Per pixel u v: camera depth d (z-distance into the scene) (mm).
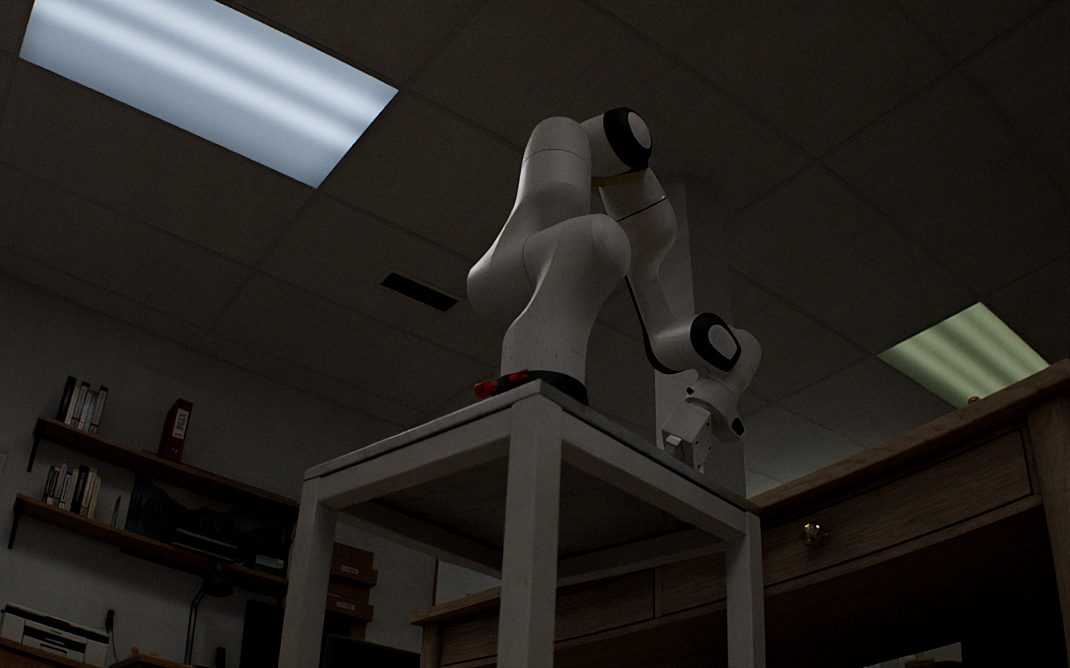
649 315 1639
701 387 1560
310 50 2499
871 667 1749
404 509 1109
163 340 3990
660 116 2675
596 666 1538
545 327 1136
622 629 1310
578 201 1290
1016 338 3615
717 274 2745
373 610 4009
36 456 3371
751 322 3630
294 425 4255
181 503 3721
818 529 1039
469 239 3260
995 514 864
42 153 2884
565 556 1241
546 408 824
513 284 1221
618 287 3471
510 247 1241
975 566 1005
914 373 3924
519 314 1252
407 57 2519
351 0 2336
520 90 2617
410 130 2785
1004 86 2393
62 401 3356
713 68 2489
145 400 3812
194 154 2899
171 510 3677
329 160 2918
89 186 3048
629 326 3704
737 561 1039
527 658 693
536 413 814
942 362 3827
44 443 3418
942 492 935
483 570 1208
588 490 1022
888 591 1091
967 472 915
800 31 2333
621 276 1189
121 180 3019
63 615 3164
